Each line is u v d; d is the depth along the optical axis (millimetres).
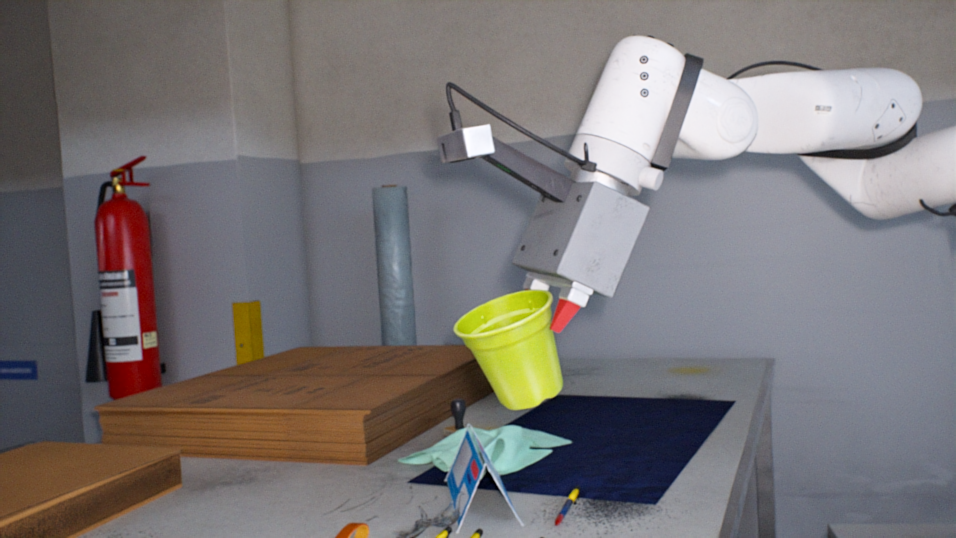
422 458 1359
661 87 762
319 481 1301
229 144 2366
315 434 1405
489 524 1070
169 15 2406
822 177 1029
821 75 876
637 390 1843
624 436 1456
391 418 1459
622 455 1340
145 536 1105
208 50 2368
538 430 1533
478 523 1076
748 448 1342
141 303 2369
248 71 2424
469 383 1796
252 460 1450
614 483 1201
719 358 2184
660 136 777
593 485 1198
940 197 965
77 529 1121
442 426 1613
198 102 2393
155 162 2461
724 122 781
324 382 1643
